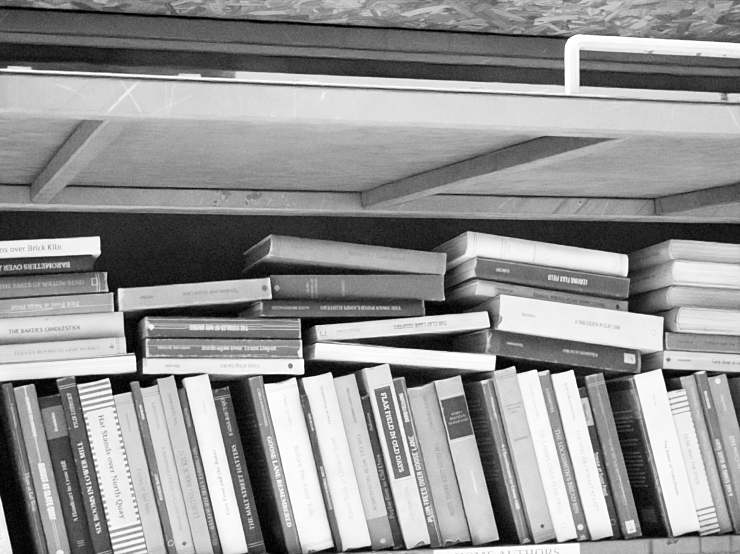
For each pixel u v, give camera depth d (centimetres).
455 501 188.0
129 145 132.8
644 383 196.8
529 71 193.8
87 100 95.7
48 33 176.4
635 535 193.8
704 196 177.2
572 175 160.7
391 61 188.4
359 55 186.7
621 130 106.1
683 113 107.5
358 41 186.8
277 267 194.3
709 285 201.5
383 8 180.5
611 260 198.8
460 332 197.2
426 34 189.5
